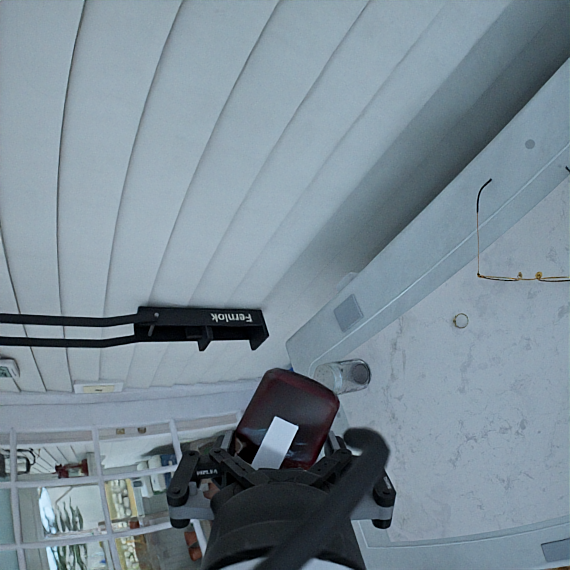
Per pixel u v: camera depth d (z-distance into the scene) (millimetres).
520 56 375
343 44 338
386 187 600
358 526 479
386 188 602
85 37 243
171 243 573
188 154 419
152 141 388
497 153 322
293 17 293
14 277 494
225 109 384
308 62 346
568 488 228
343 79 382
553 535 226
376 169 557
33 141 313
